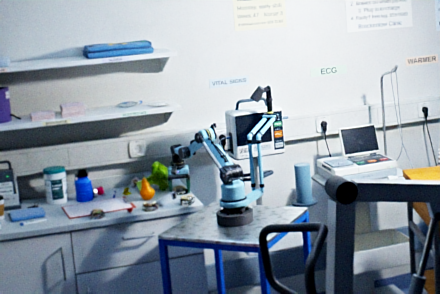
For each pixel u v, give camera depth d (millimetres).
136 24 3989
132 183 3907
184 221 3330
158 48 4033
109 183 3935
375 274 4518
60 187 3673
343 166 4071
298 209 3411
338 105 4408
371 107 4415
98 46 3660
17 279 3264
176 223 3518
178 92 4076
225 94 4169
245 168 4217
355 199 2194
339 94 4409
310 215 4361
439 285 3151
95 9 3912
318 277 4386
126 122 3980
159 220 3489
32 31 3801
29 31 3796
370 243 4144
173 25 4059
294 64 4307
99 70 3925
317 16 4351
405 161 4572
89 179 3729
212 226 3238
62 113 3614
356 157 4105
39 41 3814
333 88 4395
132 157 3933
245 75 4204
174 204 3576
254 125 3719
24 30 3787
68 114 3624
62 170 3687
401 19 4538
